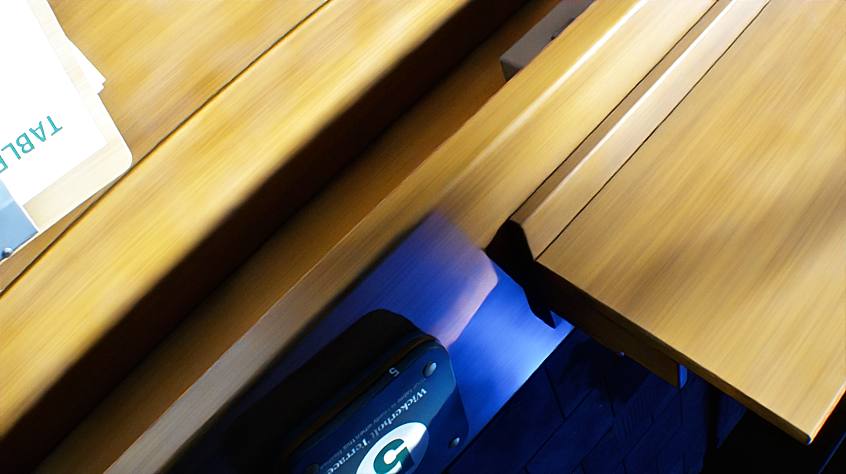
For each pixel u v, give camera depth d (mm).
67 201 375
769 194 358
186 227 453
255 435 313
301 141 485
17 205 343
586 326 389
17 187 350
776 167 366
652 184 384
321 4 446
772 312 321
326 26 456
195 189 446
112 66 373
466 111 519
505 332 416
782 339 312
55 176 363
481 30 550
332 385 333
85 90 355
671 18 387
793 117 380
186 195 443
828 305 314
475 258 363
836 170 353
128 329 456
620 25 358
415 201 328
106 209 409
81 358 440
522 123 340
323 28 455
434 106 532
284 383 310
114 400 463
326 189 516
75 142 362
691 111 405
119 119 390
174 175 431
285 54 445
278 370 304
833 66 392
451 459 444
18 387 416
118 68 376
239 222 480
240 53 424
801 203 349
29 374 418
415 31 507
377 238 322
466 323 384
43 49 329
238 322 470
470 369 409
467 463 3046
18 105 332
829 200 344
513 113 341
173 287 467
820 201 346
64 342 427
